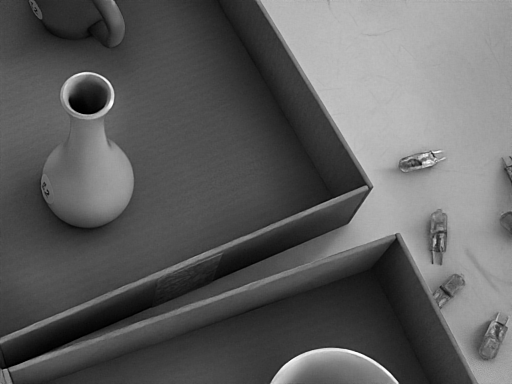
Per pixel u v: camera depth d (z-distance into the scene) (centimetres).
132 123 79.2
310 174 77.3
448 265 74.8
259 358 71.2
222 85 80.7
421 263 74.9
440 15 84.3
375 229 76.0
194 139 78.6
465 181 77.7
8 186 76.9
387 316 72.5
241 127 79.1
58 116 79.5
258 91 80.5
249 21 78.9
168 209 76.1
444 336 65.5
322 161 75.6
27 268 74.0
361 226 76.1
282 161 77.8
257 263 74.8
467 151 78.9
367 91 81.2
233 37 82.7
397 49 82.9
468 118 80.1
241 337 71.8
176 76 81.1
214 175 77.3
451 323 72.9
